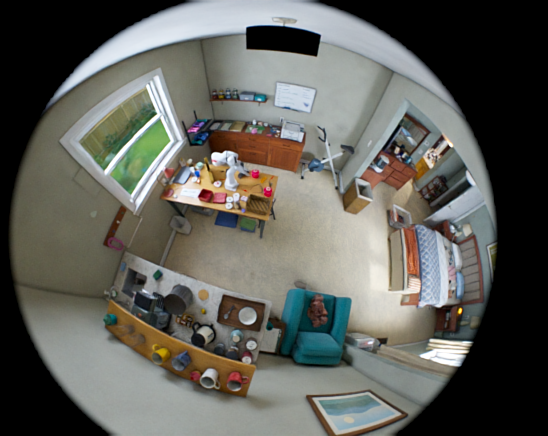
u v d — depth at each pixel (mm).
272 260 2306
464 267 1313
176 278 1323
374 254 2310
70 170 575
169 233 2305
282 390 699
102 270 1106
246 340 1131
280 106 1995
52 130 281
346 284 2144
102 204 1002
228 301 1250
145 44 314
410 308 1873
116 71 473
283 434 299
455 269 1458
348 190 2532
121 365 447
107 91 537
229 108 2225
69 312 507
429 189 2507
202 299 1254
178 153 1932
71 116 375
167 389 456
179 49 851
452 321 1142
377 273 2182
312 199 2705
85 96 385
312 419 393
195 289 1291
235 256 2330
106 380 286
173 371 620
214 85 1789
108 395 218
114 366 406
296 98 1784
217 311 1224
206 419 342
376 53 347
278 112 2129
